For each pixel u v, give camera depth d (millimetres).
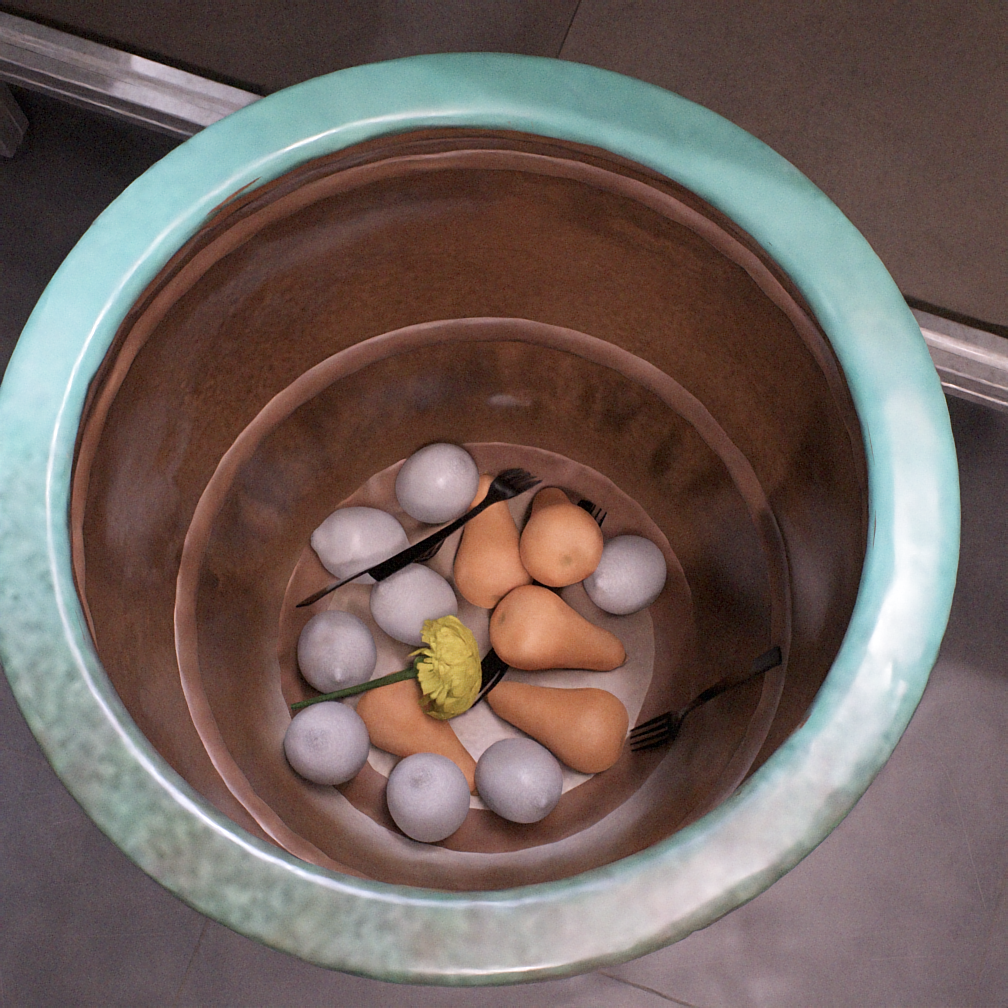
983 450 1302
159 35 1438
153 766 732
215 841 719
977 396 1112
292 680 1218
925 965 1186
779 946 1193
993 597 1266
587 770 1168
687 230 916
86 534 912
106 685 747
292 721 1136
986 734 1235
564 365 1159
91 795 727
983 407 1313
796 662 1031
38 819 1235
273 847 722
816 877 1207
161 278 825
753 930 1197
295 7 1443
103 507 941
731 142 815
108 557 962
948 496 758
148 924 1210
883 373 776
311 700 1178
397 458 1252
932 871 1206
